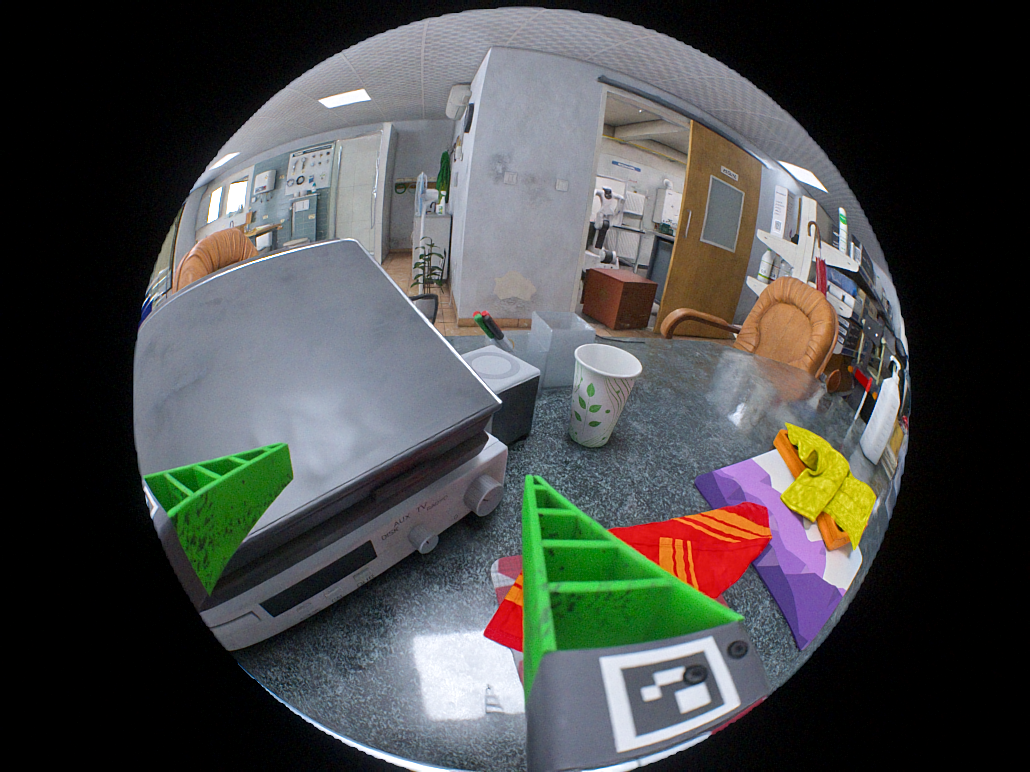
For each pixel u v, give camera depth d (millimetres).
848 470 305
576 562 66
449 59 1574
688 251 2597
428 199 2483
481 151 1885
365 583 236
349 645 183
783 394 642
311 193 3904
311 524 160
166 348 134
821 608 186
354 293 254
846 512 277
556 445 422
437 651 198
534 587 53
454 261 2928
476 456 295
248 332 185
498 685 180
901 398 998
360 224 4487
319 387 189
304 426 170
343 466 167
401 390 215
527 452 406
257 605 138
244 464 74
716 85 1113
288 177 3553
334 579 195
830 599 190
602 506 345
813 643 140
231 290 197
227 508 62
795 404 609
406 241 5004
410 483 216
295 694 112
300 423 169
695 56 729
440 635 211
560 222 2308
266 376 175
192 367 145
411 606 228
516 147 1916
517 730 144
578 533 78
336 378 199
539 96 1694
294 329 206
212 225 3288
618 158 4891
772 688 113
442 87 2382
